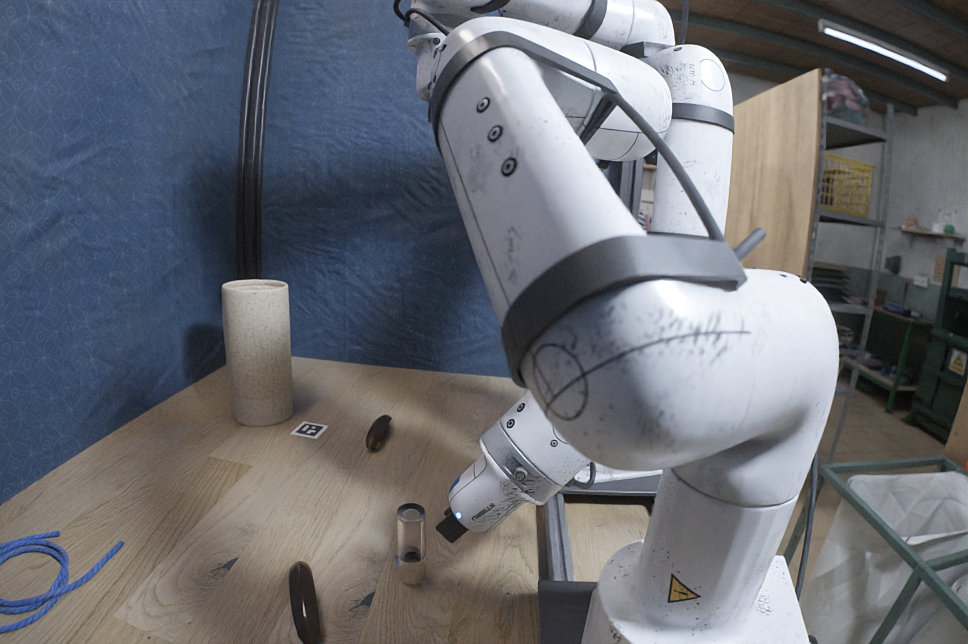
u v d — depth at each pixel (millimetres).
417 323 898
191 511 410
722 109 367
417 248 866
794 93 1811
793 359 158
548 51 223
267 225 867
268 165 841
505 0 358
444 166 831
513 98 184
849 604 724
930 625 474
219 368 811
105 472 432
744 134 2377
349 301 894
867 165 1729
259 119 795
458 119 208
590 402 142
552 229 155
